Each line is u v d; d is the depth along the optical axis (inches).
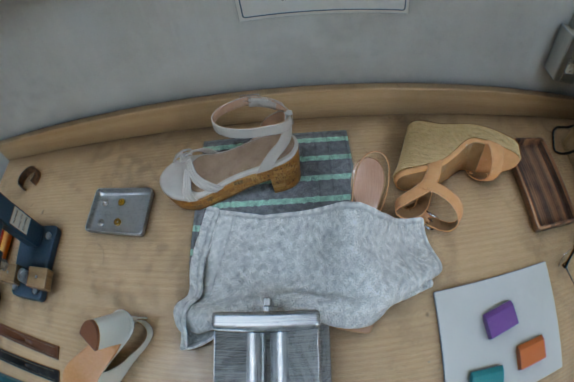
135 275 18.87
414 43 18.49
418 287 15.18
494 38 16.97
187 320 15.72
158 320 17.25
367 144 22.15
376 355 15.04
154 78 21.01
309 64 20.53
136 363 15.86
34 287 17.32
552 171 18.76
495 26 16.10
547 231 16.74
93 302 18.05
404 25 17.37
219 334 11.90
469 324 14.71
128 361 15.36
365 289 14.29
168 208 21.19
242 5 16.52
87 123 23.15
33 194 23.52
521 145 20.45
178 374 15.46
